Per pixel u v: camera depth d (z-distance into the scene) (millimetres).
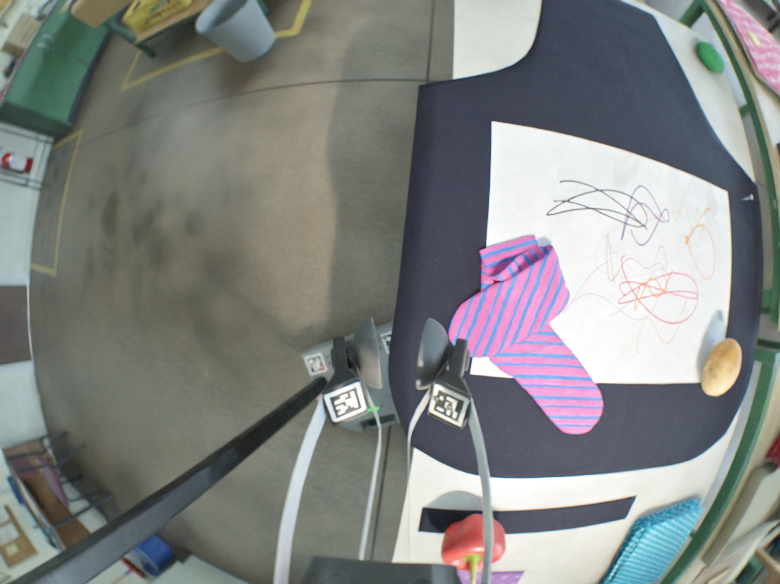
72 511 1364
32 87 927
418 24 1107
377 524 1152
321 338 1176
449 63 1092
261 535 1250
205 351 1263
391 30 1126
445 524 358
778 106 190
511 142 343
